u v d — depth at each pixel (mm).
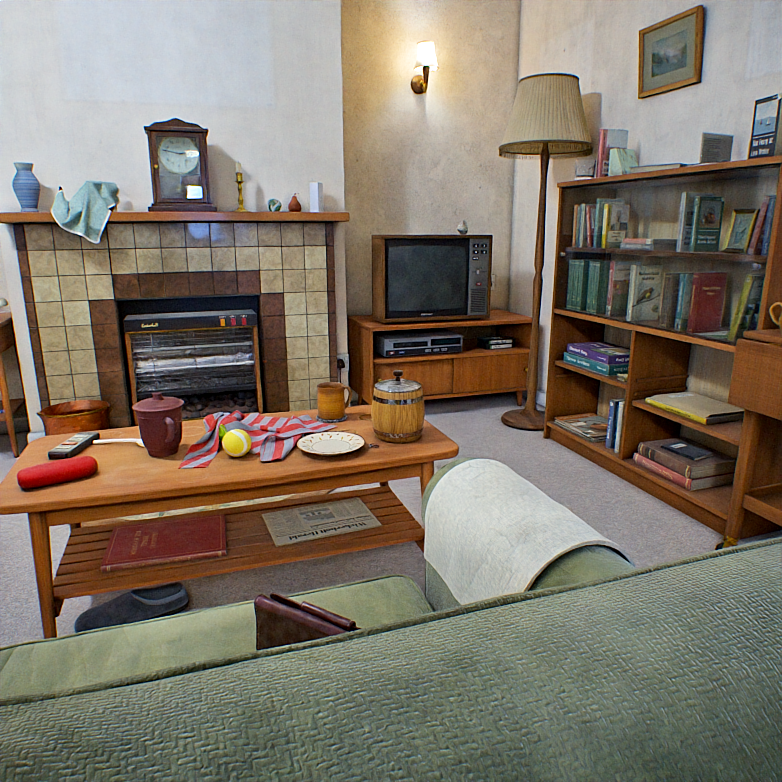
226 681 140
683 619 159
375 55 3068
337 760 120
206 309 2812
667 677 142
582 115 2633
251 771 117
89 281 2515
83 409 2600
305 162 2806
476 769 121
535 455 2647
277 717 128
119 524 1640
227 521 1662
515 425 3004
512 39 3278
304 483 1406
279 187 2796
